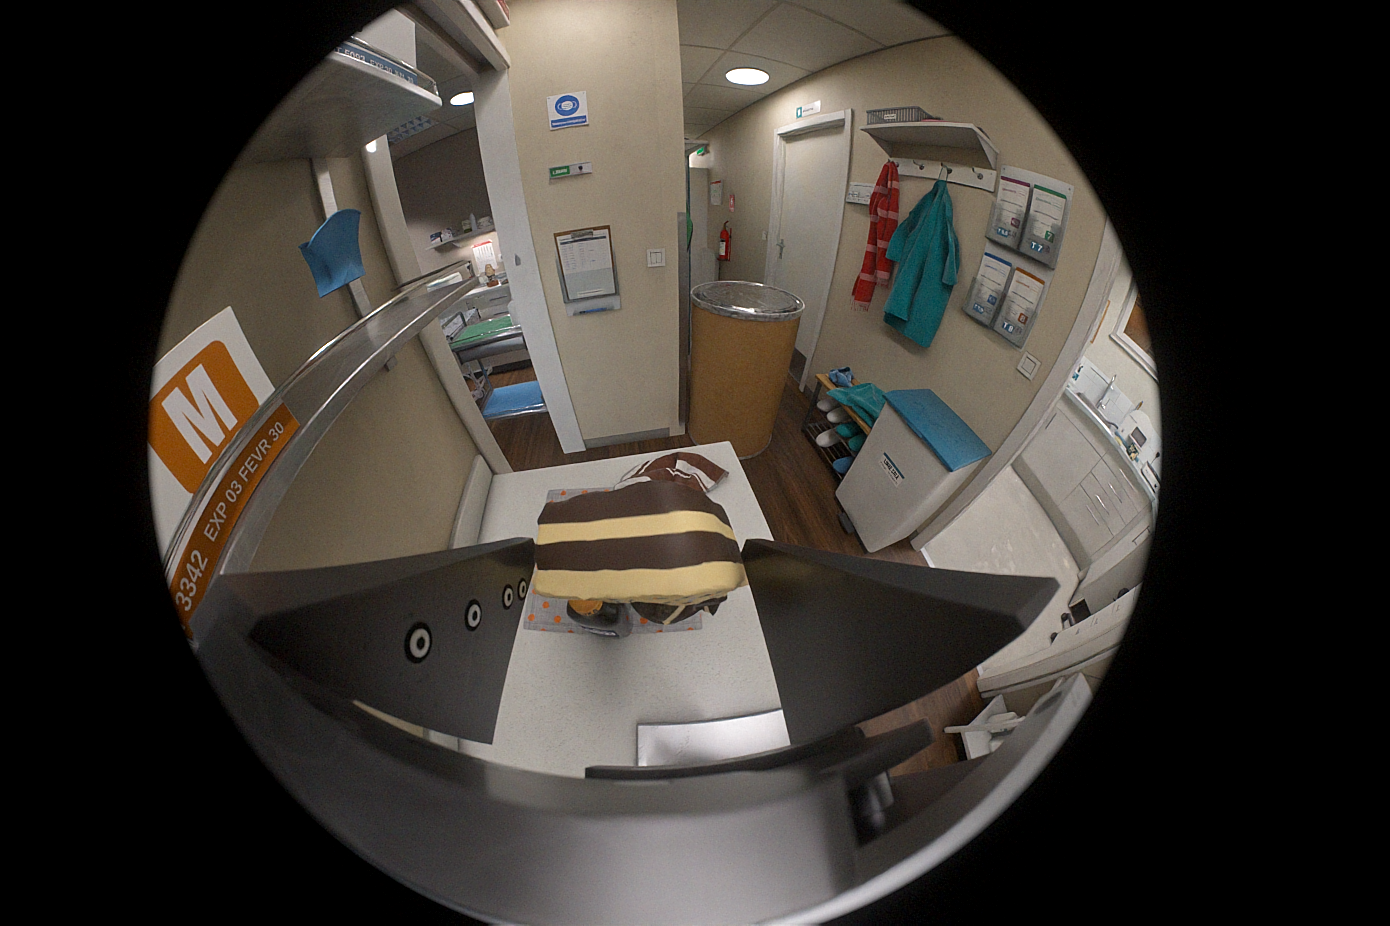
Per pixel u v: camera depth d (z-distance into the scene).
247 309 0.073
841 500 1.377
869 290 1.202
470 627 0.053
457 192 1.733
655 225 1.027
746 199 2.246
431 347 0.363
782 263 2.134
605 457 1.799
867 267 1.120
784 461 1.695
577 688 0.281
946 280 0.704
